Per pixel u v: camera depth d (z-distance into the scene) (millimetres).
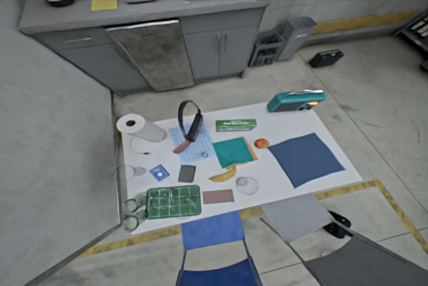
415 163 1367
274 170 638
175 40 1034
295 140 689
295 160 652
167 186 610
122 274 1041
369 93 1692
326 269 593
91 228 826
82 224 784
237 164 623
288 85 1735
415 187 1282
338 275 560
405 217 1190
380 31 2008
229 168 624
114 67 1199
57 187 725
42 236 609
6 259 498
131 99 1646
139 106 1609
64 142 838
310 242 1120
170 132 704
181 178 606
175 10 839
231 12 942
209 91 1695
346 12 1580
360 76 1795
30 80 768
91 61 1096
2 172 557
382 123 1535
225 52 1285
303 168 638
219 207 579
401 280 482
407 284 467
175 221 559
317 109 1602
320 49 1987
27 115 701
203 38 1095
